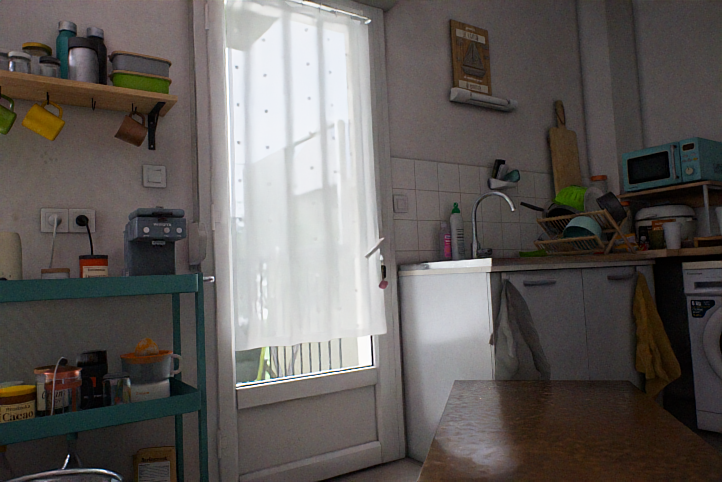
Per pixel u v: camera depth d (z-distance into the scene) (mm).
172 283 1588
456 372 2232
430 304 2368
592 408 1513
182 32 2083
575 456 1131
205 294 2035
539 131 3249
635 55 3556
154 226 1644
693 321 2679
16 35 1774
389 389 2443
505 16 3160
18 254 1450
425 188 2698
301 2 2321
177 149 2036
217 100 2102
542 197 3202
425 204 2689
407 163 2646
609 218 2665
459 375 2218
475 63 2937
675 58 3361
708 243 2765
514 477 1030
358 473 2313
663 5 3421
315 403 2265
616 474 1022
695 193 3217
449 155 2818
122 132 1773
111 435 1834
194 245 1957
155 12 2032
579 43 3555
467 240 2831
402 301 2535
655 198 3371
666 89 3407
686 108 3307
